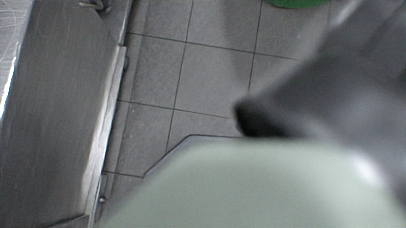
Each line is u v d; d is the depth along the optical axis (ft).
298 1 5.038
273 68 5.178
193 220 0.392
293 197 0.362
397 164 0.437
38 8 2.262
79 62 3.389
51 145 3.077
